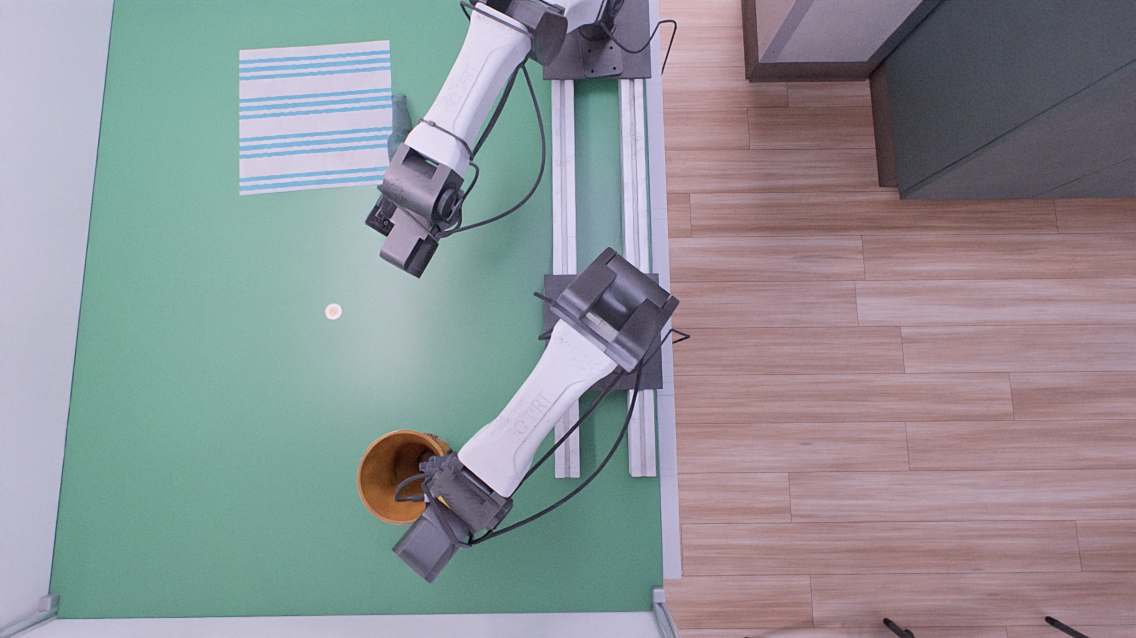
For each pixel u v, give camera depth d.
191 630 0.867
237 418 0.961
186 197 1.016
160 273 0.997
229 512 0.939
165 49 1.057
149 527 0.936
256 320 0.985
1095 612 1.677
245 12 1.068
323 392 0.967
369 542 0.932
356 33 1.061
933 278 1.820
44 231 0.922
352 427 0.959
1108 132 1.287
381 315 0.986
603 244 1.003
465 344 0.978
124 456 0.952
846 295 1.813
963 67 1.465
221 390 0.968
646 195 0.975
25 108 0.892
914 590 1.687
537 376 0.506
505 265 0.998
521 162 1.025
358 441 0.955
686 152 1.882
